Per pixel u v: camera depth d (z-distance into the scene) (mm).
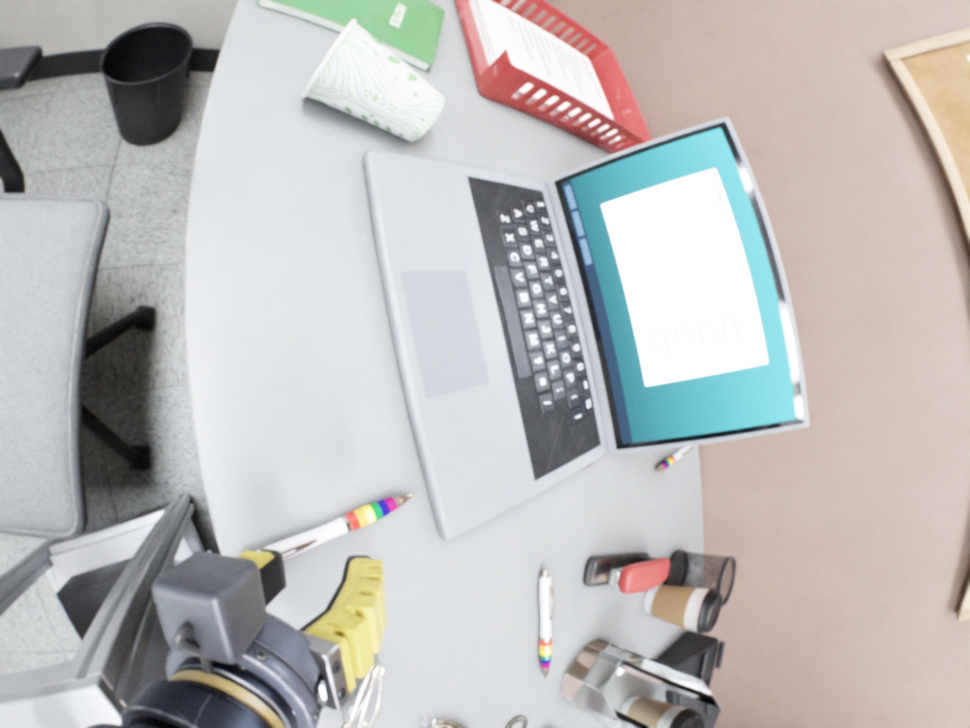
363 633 108
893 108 267
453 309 308
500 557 320
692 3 468
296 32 254
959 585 209
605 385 405
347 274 272
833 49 308
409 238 291
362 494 255
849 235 383
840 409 421
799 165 422
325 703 80
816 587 428
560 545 368
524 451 334
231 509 197
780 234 472
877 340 368
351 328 269
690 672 449
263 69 235
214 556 81
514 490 321
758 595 514
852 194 365
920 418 313
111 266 608
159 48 519
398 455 277
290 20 250
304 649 86
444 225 315
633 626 438
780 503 499
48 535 229
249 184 228
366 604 122
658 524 499
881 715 240
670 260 351
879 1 197
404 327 279
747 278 311
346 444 254
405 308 281
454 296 311
